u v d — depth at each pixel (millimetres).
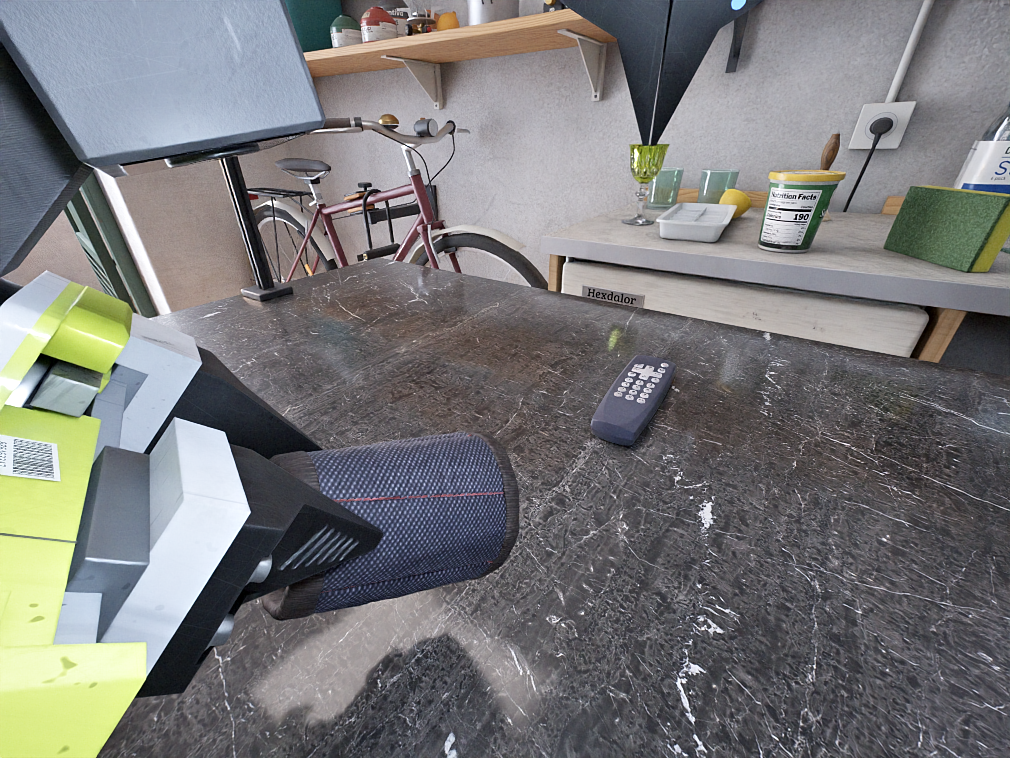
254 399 169
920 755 193
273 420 173
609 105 1223
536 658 227
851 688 215
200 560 77
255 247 712
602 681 218
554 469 354
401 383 481
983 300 530
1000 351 987
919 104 904
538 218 1487
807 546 287
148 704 212
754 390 461
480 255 1693
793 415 420
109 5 74
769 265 636
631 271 787
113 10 75
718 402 441
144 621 75
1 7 68
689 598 256
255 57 87
